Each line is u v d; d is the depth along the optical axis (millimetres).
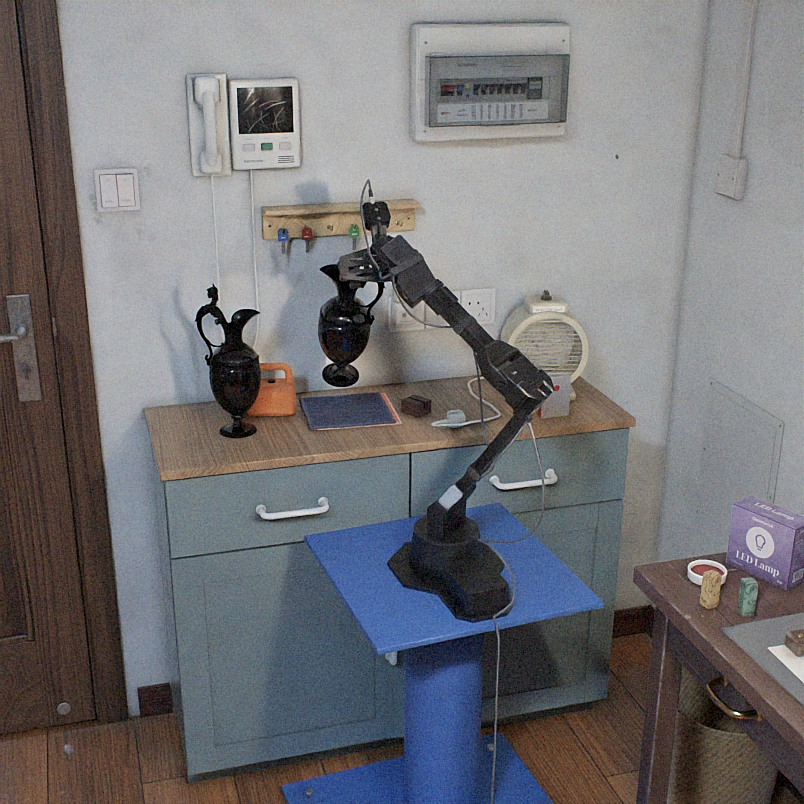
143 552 2614
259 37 2286
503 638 2565
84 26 2187
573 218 2625
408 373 2645
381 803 2455
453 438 2332
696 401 2757
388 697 2524
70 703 2699
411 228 2506
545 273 2654
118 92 2247
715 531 2732
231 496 2242
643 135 2601
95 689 2704
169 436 2337
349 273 2053
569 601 2014
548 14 2438
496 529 2272
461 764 2213
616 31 2495
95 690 2705
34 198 2273
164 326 2440
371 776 2537
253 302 2478
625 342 2782
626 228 2673
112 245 2349
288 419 2427
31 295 2338
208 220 2387
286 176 2401
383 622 1948
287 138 2349
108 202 2301
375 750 2642
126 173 2302
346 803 2455
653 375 2839
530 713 2742
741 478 2593
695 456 2788
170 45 2244
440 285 1942
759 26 2362
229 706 2418
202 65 2274
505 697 2619
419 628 1931
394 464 2320
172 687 2693
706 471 2738
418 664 2141
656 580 1873
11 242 2290
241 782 2536
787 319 2370
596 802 2479
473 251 2583
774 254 2391
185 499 2216
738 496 2612
